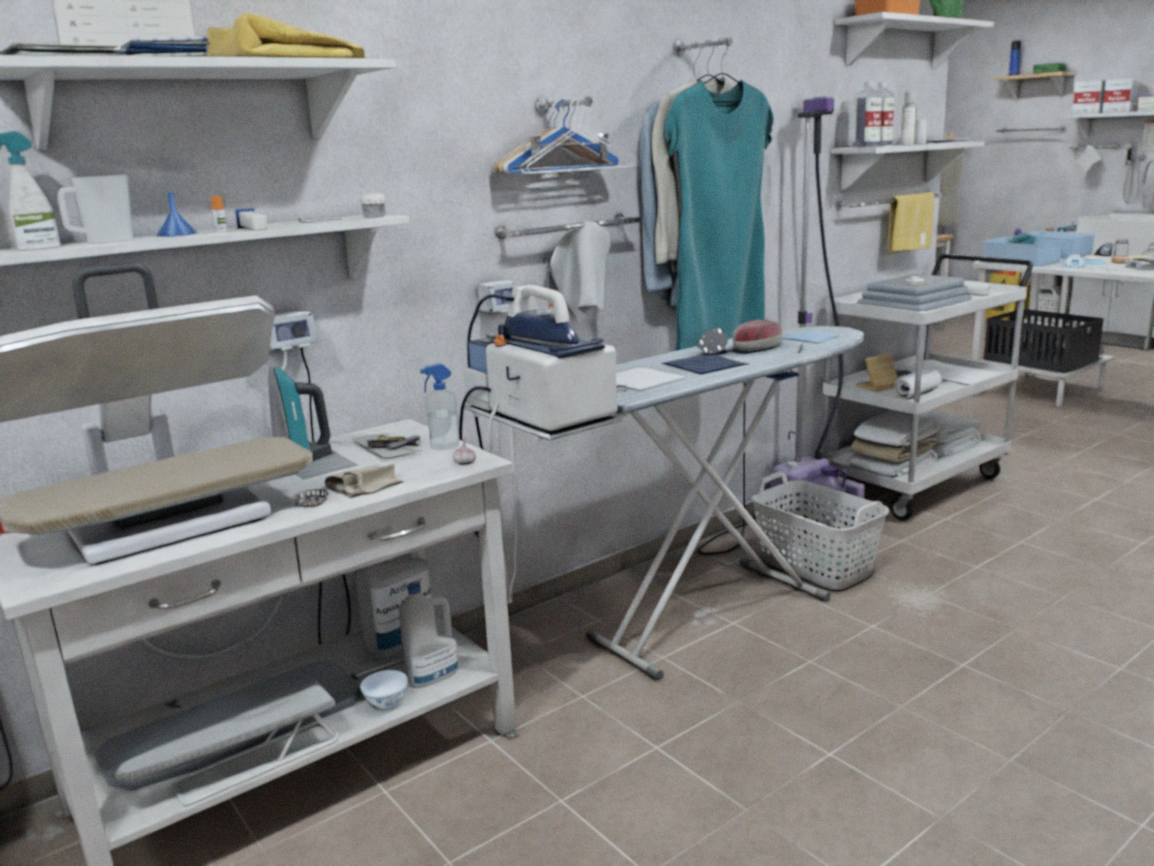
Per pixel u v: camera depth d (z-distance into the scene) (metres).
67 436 2.238
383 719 2.326
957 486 4.192
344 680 2.463
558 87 2.889
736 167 3.142
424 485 2.210
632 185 3.156
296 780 2.420
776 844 2.128
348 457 2.436
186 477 1.975
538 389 2.296
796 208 3.699
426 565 2.642
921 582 3.325
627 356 3.310
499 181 2.831
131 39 1.940
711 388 2.640
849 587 3.314
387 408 2.762
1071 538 3.616
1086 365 5.373
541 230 2.856
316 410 2.417
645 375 2.734
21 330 2.129
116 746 2.220
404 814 2.279
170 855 2.172
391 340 2.722
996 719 2.537
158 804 2.048
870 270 4.091
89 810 1.893
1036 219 7.459
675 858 2.101
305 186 2.467
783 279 3.742
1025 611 3.092
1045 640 2.913
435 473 2.288
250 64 2.013
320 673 2.501
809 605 3.201
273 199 2.422
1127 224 6.363
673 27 3.119
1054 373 5.232
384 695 2.319
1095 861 2.028
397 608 2.592
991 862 2.042
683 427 3.566
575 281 3.040
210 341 2.049
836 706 2.631
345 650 2.657
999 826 2.147
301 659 2.619
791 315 3.822
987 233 7.812
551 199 2.964
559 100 2.795
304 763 2.191
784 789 2.307
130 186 2.206
